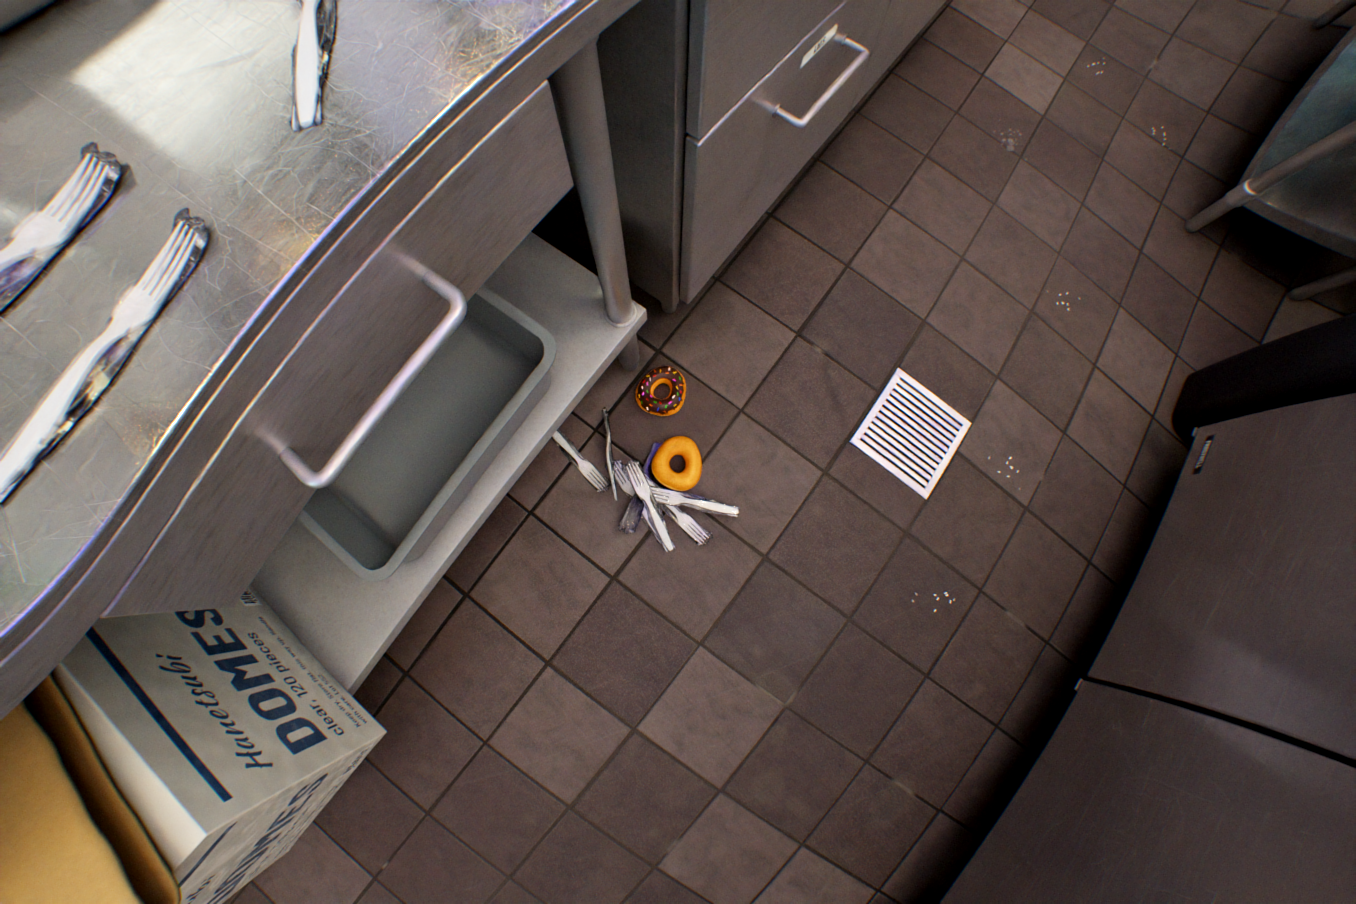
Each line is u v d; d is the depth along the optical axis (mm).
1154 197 1277
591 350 917
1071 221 1255
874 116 1314
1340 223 1075
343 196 272
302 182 275
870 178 1274
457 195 340
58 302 265
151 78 297
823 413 1160
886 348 1187
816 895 963
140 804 428
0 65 298
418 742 1036
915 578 1091
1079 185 1279
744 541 1113
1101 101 1342
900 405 1162
